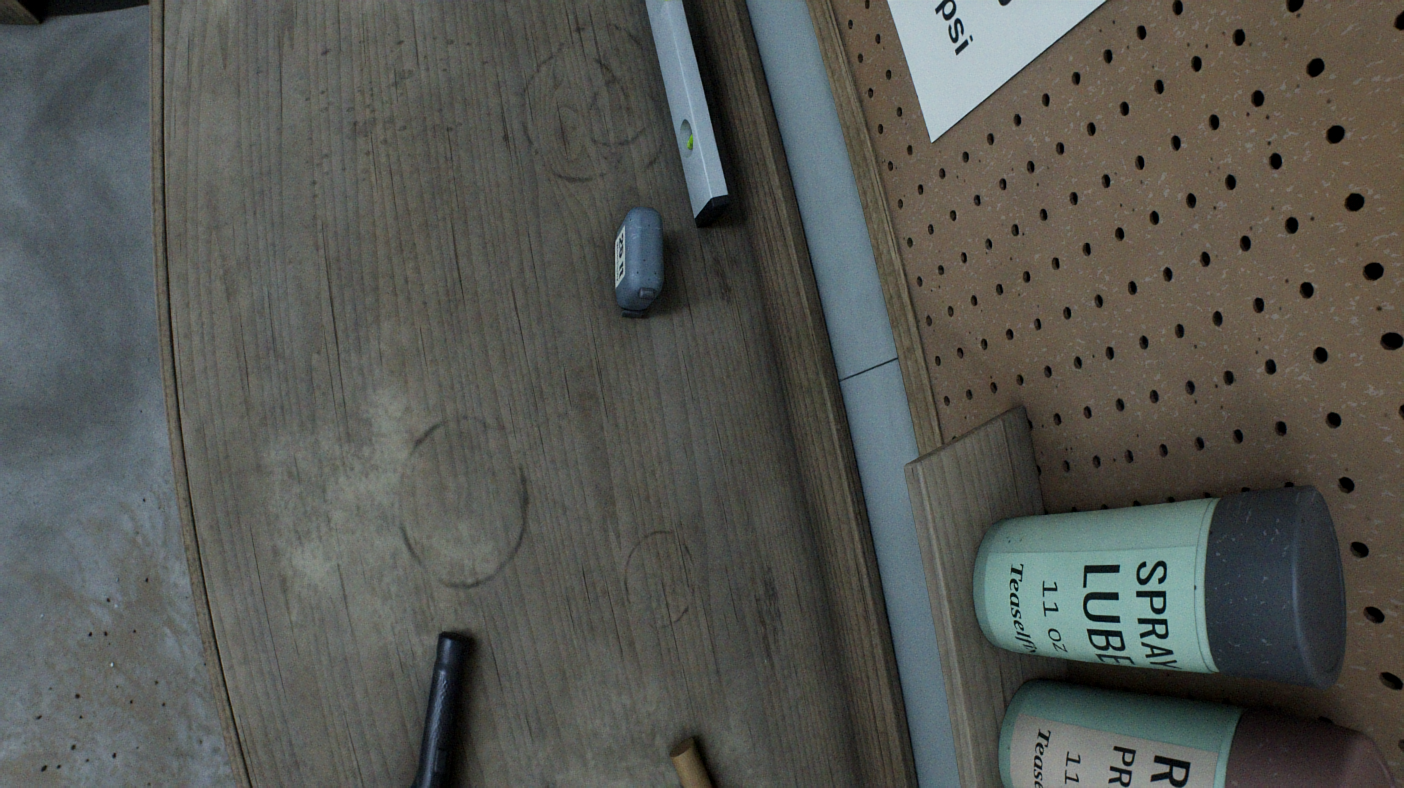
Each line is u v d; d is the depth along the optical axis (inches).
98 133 43.98
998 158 15.09
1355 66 7.30
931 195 17.59
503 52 25.42
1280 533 7.40
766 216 26.75
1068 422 14.48
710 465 26.51
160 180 19.21
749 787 25.22
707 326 27.31
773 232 26.47
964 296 17.14
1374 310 7.58
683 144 27.65
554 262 25.13
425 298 23.00
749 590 26.42
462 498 22.61
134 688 40.30
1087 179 12.77
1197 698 11.46
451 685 20.46
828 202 23.93
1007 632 13.22
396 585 21.26
